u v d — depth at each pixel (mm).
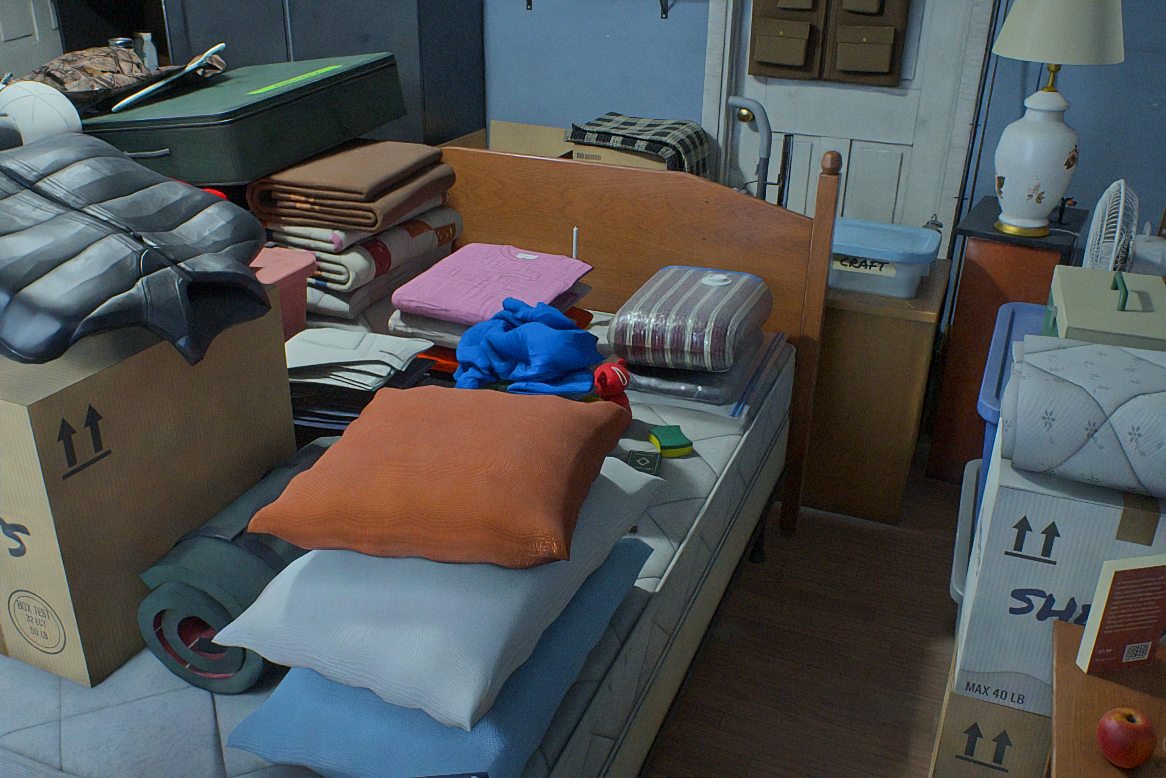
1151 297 2052
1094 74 3228
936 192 3616
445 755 1317
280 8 3636
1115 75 3208
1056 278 2170
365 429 1480
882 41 3409
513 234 3002
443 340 2368
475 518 1300
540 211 2942
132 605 1609
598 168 2828
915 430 3156
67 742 1475
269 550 1562
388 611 1320
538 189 2918
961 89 3373
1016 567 1642
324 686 1411
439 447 1398
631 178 2805
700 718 2359
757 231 2735
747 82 3704
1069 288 2089
